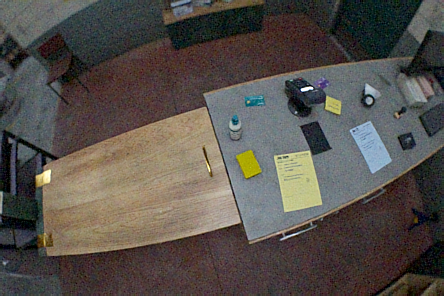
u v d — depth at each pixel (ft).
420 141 2.071
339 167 2.158
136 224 2.208
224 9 6.090
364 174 2.075
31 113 7.684
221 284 4.367
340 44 6.764
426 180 3.946
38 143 6.810
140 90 6.868
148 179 2.395
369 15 4.547
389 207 4.359
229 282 4.365
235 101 2.648
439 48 1.512
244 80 6.460
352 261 4.056
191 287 4.407
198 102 6.336
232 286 4.317
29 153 6.712
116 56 7.928
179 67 7.038
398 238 3.958
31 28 4.677
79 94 7.391
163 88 6.746
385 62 2.678
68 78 7.863
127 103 6.729
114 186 2.414
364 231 4.286
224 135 2.486
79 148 6.334
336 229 4.464
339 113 2.379
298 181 2.169
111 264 4.787
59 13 4.841
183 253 4.762
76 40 6.284
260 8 6.302
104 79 7.446
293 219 2.030
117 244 2.136
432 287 2.019
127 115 6.528
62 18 5.092
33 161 3.795
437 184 3.468
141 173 2.434
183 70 6.951
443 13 1.707
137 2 5.873
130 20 6.516
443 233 3.095
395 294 2.934
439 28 2.061
